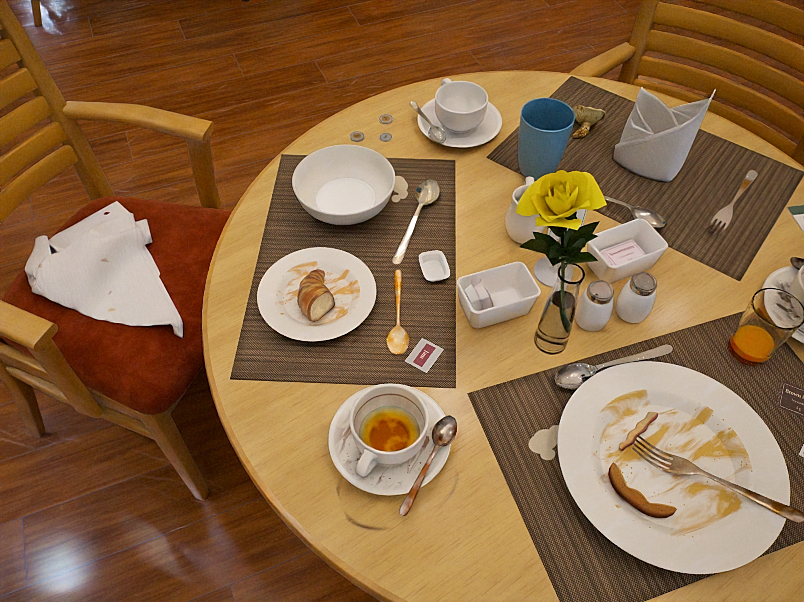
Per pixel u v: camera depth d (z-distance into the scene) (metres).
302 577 1.452
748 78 1.430
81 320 1.266
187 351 1.246
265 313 0.958
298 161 1.178
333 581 1.447
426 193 1.128
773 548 0.782
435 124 1.226
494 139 1.217
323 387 0.908
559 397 0.899
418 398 0.820
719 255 1.052
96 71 2.549
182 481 1.580
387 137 1.216
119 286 1.313
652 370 0.899
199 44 2.660
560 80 1.325
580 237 0.763
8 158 1.304
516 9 2.827
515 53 2.634
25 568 1.460
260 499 1.555
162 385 1.206
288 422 0.876
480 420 0.878
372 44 2.666
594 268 1.019
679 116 1.133
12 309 1.067
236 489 1.569
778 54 1.372
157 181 2.190
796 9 1.320
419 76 2.541
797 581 0.761
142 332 1.249
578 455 0.827
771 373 0.923
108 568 1.461
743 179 1.156
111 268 1.321
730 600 0.748
